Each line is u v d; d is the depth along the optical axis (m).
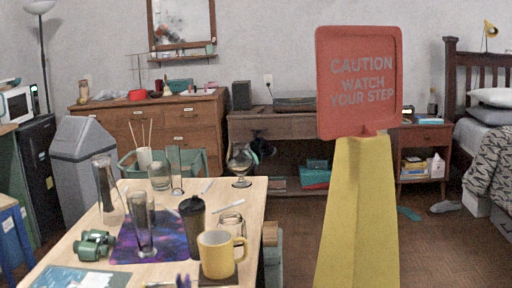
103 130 2.522
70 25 3.134
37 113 2.665
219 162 2.934
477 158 2.338
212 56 3.068
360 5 2.988
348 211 0.954
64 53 3.210
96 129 2.465
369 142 0.909
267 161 3.379
